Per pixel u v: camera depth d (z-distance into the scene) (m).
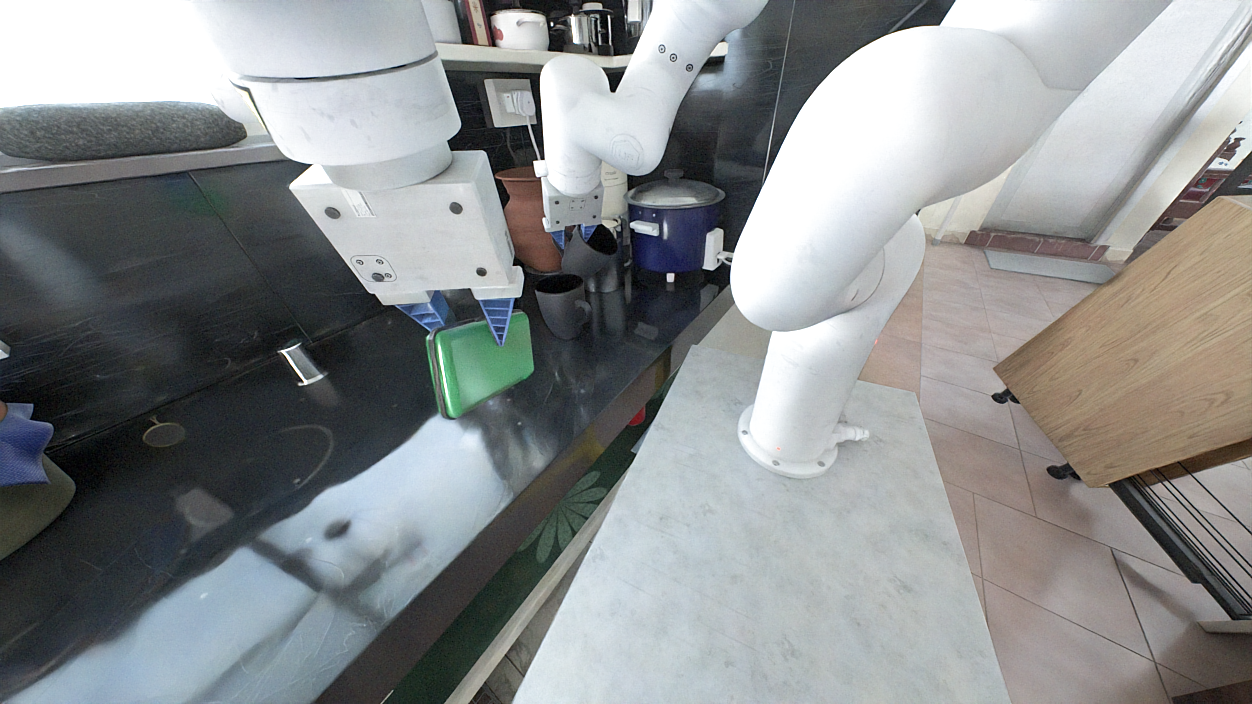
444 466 0.425
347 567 0.336
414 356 0.618
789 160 0.218
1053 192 2.560
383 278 0.200
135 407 0.519
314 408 0.519
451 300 0.653
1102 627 0.862
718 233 0.764
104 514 0.392
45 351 0.445
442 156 0.166
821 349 0.332
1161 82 2.103
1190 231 0.866
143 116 0.464
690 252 0.760
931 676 0.275
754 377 0.573
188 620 0.305
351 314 0.710
